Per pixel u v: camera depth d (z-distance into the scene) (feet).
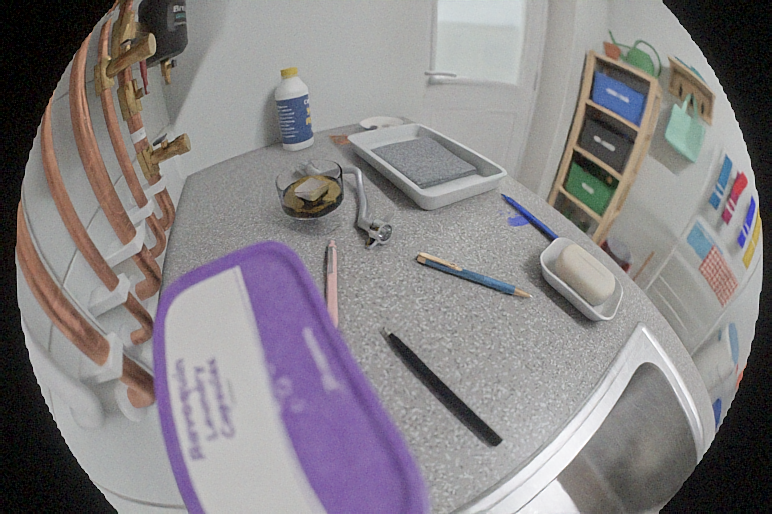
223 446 0.238
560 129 3.625
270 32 1.254
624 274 0.939
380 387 0.673
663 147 2.576
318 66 1.637
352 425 0.285
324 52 1.571
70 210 0.227
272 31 1.255
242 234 1.115
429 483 0.473
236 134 1.684
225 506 0.170
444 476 0.485
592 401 0.559
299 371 0.334
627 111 2.463
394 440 0.268
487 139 3.790
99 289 0.388
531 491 0.407
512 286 0.874
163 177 0.821
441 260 0.953
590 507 0.632
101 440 0.169
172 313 0.380
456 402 0.606
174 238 1.107
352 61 1.727
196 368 0.315
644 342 0.667
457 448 0.540
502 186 1.414
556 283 0.850
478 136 3.663
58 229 0.240
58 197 0.178
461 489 0.453
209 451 0.226
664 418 0.476
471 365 0.713
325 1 1.240
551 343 0.741
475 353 0.740
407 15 1.570
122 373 0.308
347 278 0.944
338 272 0.963
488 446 0.534
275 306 0.410
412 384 0.679
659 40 1.229
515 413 0.593
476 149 3.832
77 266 0.326
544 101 3.527
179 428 0.237
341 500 0.209
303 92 1.481
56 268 0.221
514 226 1.160
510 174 4.722
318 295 0.422
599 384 0.596
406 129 1.794
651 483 0.356
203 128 1.491
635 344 0.671
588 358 0.681
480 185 1.263
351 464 0.246
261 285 0.439
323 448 0.259
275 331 0.377
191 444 0.225
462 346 0.758
